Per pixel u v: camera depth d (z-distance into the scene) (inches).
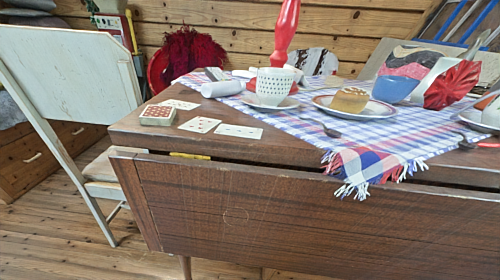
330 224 15.25
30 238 44.72
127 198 16.33
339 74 68.84
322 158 12.19
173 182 14.19
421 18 54.83
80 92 20.32
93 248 43.65
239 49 67.50
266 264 21.70
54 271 39.45
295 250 18.74
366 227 14.94
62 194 55.68
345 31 60.63
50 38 16.88
